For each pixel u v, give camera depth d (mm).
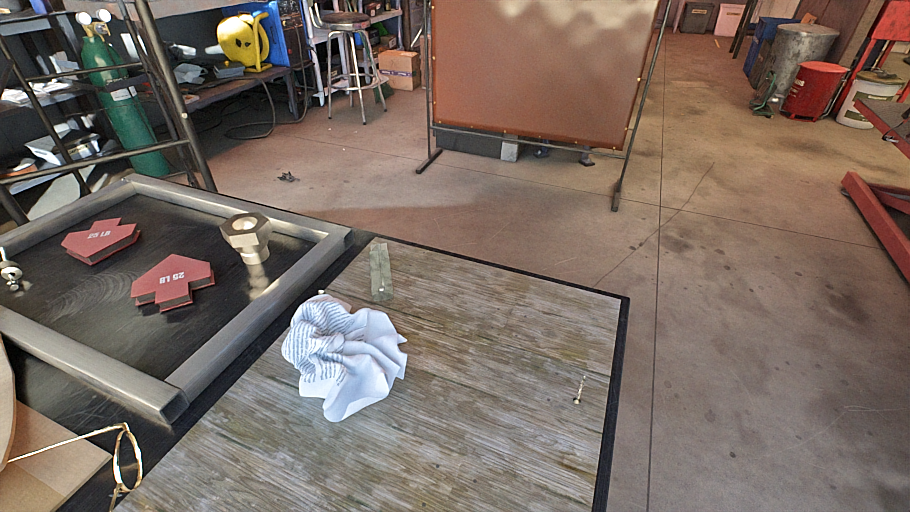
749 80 4413
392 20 4754
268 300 492
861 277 1900
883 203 2347
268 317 488
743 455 1246
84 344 470
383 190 2503
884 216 2111
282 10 3020
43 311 510
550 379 437
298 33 3058
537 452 376
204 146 2997
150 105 3215
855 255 2031
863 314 1713
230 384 430
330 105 3377
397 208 2343
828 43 3490
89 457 364
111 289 542
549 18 2077
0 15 2092
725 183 2608
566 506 340
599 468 366
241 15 2991
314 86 3518
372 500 343
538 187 2546
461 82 2420
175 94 1208
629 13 1939
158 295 509
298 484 352
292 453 373
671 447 1266
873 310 1732
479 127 2539
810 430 1309
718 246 2082
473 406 412
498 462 368
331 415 401
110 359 423
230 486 350
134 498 341
